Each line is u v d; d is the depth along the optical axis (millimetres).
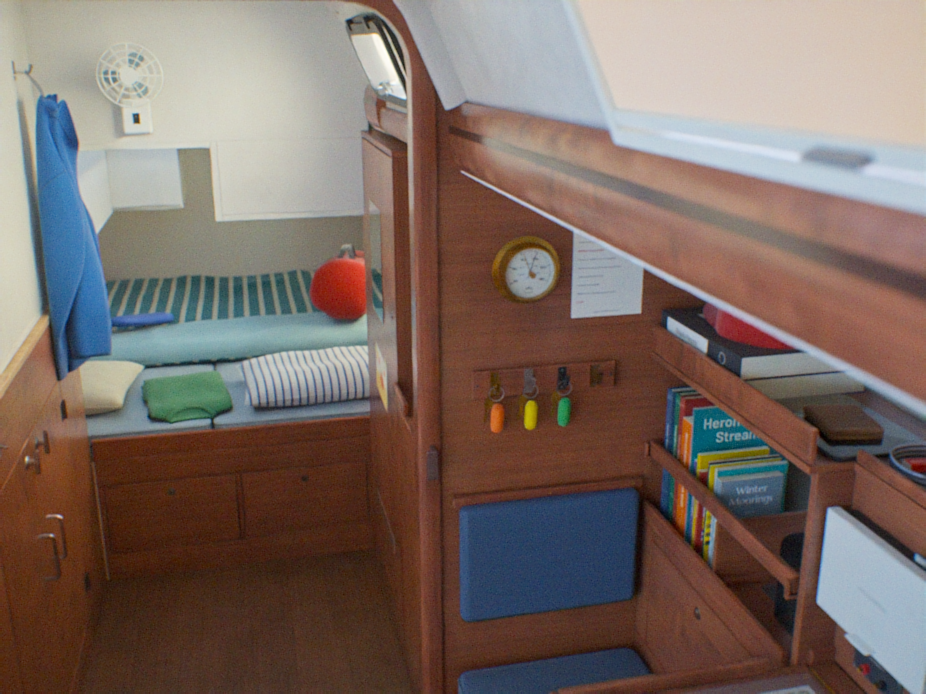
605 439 2009
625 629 2166
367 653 2892
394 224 2478
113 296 4599
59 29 2718
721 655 1757
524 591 2018
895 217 550
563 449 1994
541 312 1892
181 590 3228
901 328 545
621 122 933
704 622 1816
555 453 1992
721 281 762
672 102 809
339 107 2955
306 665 2838
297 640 2956
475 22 1381
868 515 1429
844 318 601
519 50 1232
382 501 3130
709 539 1863
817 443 1495
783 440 1498
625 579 2068
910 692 1364
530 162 1249
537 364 1923
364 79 2947
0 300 2224
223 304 4511
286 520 3377
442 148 1753
